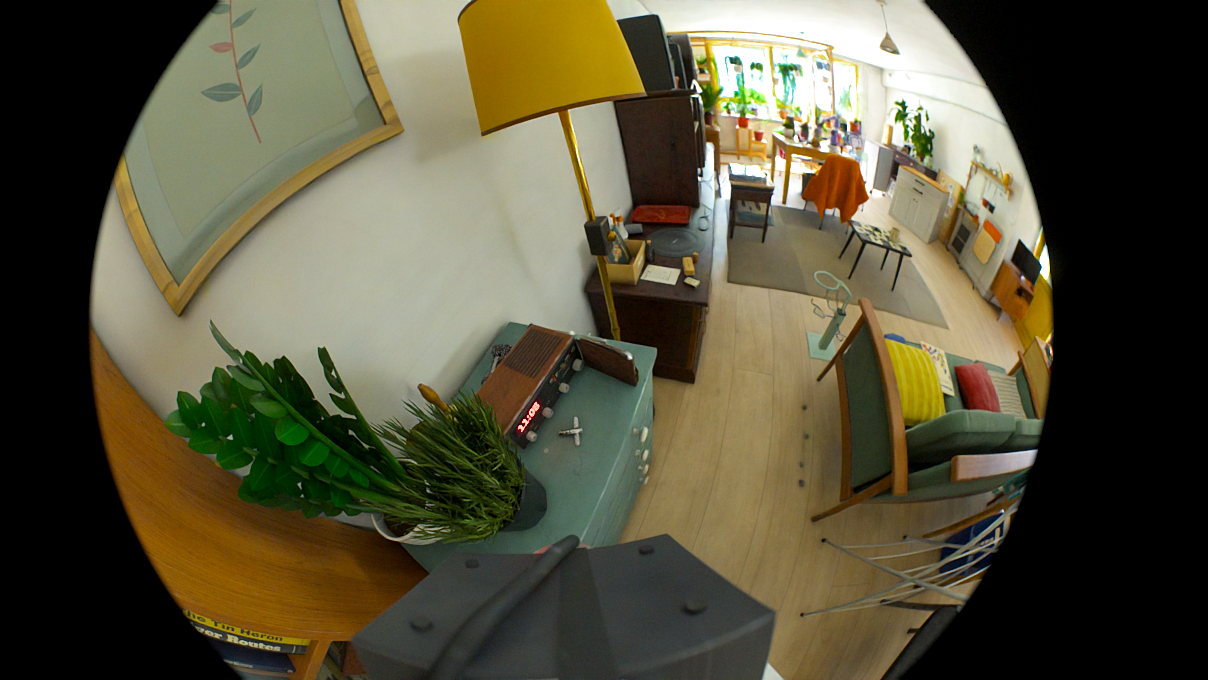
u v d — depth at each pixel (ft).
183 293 0.303
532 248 2.685
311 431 0.701
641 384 1.700
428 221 1.605
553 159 2.691
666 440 3.819
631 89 1.029
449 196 1.702
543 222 2.766
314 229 0.948
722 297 5.489
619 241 3.695
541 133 2.410
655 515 3.084
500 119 1.096
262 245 0.700
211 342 0.490
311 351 1.039
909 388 1.402
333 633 0.257
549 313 3.169
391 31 0.770
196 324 0.403
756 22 4.680
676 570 0.199
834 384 3.335
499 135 1.944
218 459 0.299
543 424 1.677
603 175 3.879
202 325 0.437
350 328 1.251
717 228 7.442
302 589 0.343
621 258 3.691
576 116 2.903
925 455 0.835
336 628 0.290
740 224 6.405
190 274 0.331
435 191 1.589
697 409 4.010
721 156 13.111
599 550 0.292
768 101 10.006
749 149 11.845
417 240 1.565
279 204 0.701
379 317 1.419
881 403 1.581
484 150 1.858
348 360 1.255
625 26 2.530
